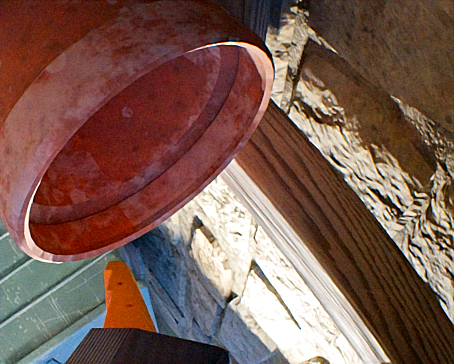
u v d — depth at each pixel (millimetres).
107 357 128
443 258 299
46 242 291
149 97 326
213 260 866
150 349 127
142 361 124
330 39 277
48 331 1104
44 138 208
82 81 200
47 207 300
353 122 314
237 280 847
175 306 1630
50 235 300
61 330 1101
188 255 1070
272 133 345
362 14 237
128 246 1711
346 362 576
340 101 314
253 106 288
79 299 1112
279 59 353
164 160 331
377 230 314
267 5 271
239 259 770
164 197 332
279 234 352
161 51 197
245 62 270
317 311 597
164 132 326
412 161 285
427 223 301
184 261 1135
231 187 383
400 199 315
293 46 336
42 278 1133
